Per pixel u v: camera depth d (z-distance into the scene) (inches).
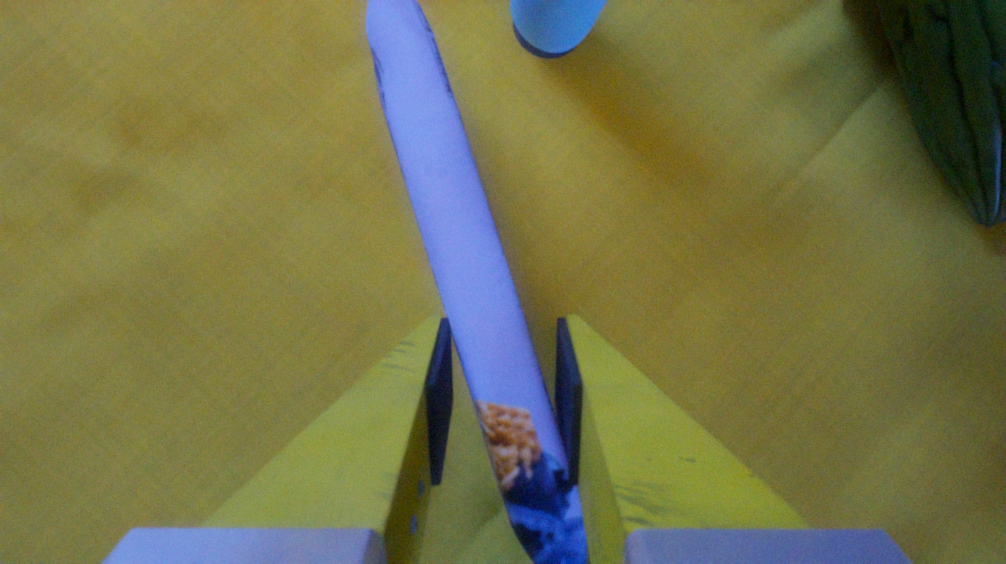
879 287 7.18
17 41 6.71
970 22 6.27
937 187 7.39
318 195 6.78
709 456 3.32
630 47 7.28
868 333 7.11
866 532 2.54
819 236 7.20
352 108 6.92
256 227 6.68
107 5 6.83
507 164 6.99
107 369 6.39
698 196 7.13
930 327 7.18
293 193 6.76
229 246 6.64
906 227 7.30
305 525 2.82
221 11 6.93
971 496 6.98
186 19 6.89
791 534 2.53
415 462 3.77
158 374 6.42
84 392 6.35
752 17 7.45
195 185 6.68
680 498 2.99
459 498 6.53
